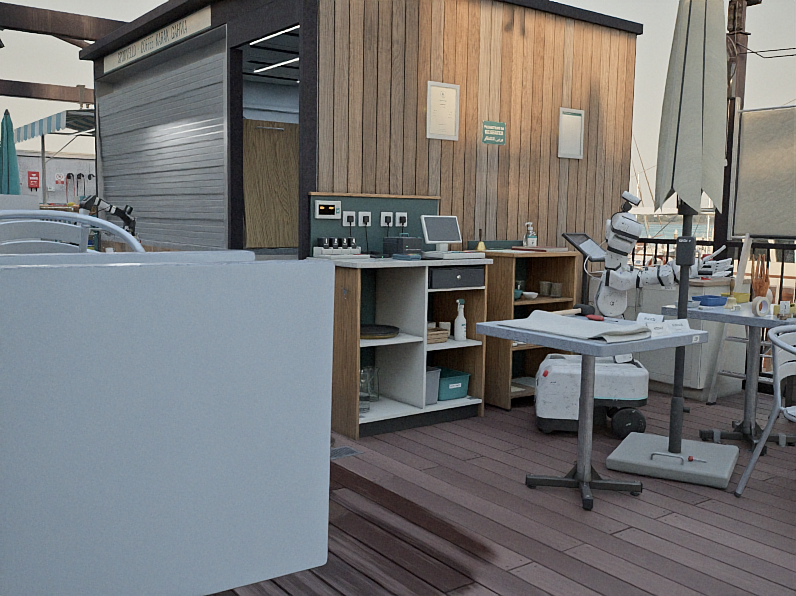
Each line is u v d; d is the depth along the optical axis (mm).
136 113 6640
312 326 1709
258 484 1688
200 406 1592
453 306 4885
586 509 3252
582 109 5741
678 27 3720
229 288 1592
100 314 1460
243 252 2055
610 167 5989
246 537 1689
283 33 6100
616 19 5837
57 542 1472
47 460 1442
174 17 5757
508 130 5325
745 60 5583
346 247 4498
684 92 3632
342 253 4471
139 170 6704
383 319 4717
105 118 7328
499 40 5200
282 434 1704
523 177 5452
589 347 2970
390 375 4688
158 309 1518
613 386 4242
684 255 3737
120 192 7169
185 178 5921
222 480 1640
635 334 3120
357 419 4190
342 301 4234
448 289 4480
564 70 5591
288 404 1702
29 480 1430
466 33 5028
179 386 1562
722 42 3599
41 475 1440
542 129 5517
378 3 4618
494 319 4914
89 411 1472
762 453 4040
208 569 1650
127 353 1497
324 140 4487
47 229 2483
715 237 5739
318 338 1721
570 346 3045
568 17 5561
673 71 3749
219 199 5474
